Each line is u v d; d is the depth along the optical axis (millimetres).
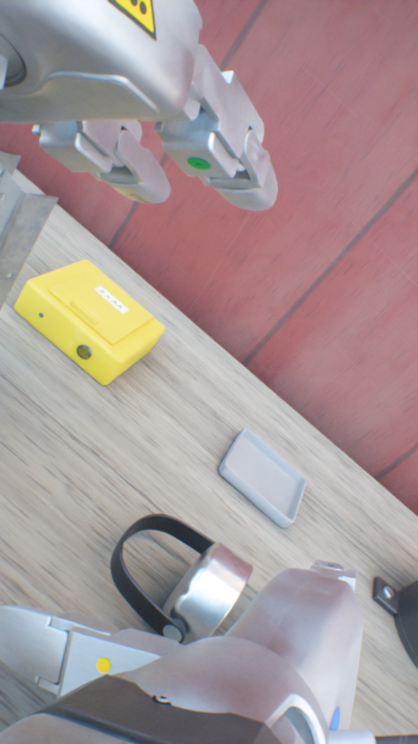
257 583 362
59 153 214
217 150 185
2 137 567
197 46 153
